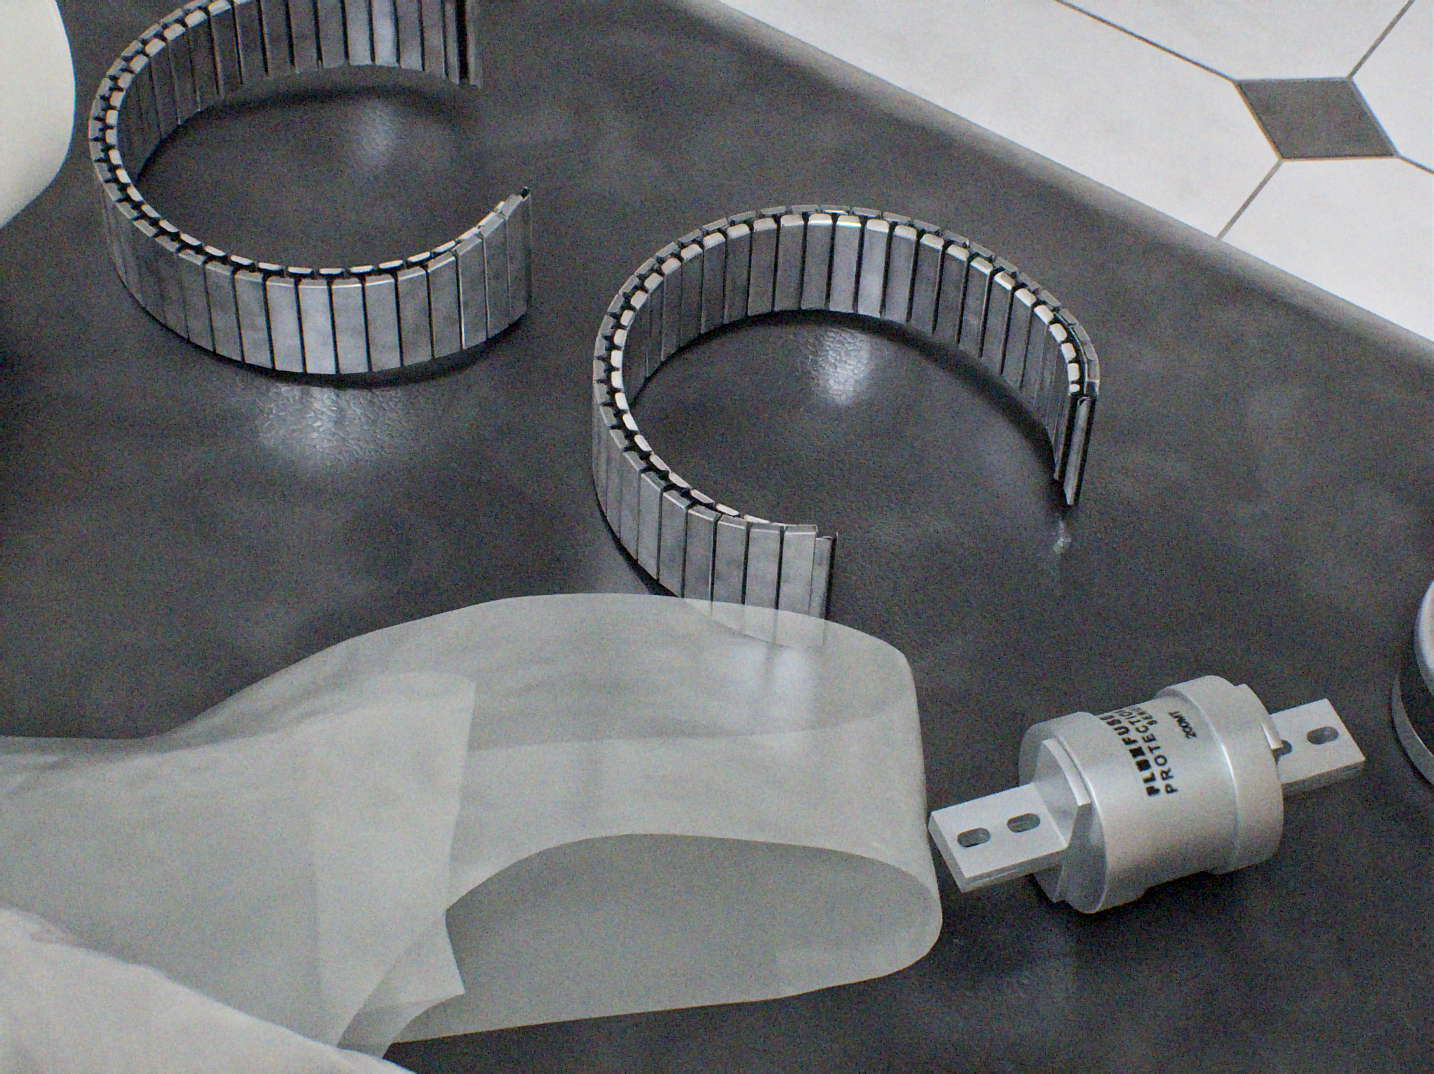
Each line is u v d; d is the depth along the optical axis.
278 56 0.596
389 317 0.546
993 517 0.549
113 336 0.558
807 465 0.553
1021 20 1.745
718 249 0.557
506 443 0.550
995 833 0.484
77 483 0.535
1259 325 0.587
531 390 0.558
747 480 0.549
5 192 0.516
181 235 0.544
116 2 0.615
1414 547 0.553
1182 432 0.566
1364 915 0.501
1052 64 1.724
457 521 0.537
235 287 0.541
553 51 0.618
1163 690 0.497
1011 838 0.483
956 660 0.527
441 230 0.582
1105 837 0.475
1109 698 0.525
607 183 0.595
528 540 0.536
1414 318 1.621
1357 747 0.500
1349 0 1.778
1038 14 1.749
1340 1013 0.488
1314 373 0.580
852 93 0.619
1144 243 0.599
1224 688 0.490
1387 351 0.586
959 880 0.481
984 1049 0.479
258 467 0.541
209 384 0.552
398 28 0.596
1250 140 1.698
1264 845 0.488
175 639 0.516
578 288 0.576
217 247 0.574
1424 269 1.645
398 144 0.596
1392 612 0.543
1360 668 0.534
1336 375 0.580
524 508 0.540
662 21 0.628
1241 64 1.736
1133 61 1.731
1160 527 0.551
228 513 0.534
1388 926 0.500
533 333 0.567
